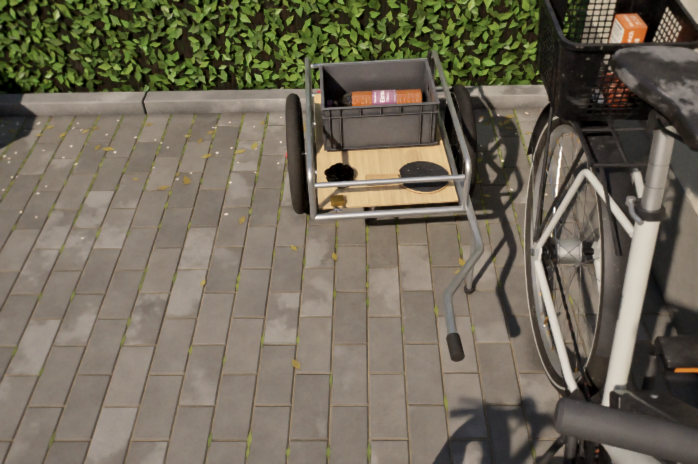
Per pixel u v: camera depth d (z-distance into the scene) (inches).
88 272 85.17
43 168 101.28
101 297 82.03
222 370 73.92
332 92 90.77
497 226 89.30
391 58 108.78
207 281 83.52
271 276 84.01
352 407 69.93
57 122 110.22
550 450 59.09
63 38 107.47
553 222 59.34
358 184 74.33
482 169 98.20
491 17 104.31
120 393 71.94
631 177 53.15
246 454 66.40
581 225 88.99
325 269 84.40
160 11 104.32
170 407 70.53
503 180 96.22
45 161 102.55
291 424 68.75
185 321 78.92
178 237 89.44
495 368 72.94
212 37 107.17
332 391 71.43
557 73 50.92
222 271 84.65
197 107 110.51
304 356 74.79
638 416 22.05
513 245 86.62
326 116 81.62
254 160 101.26
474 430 67.61
